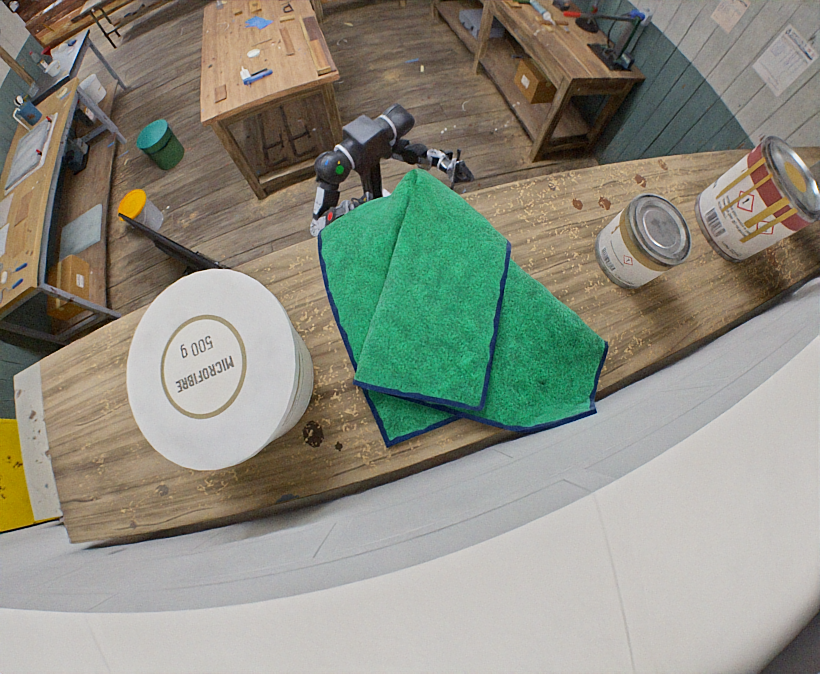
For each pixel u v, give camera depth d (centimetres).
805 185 22.1
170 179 241.9
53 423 29.5
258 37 163.8
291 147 223.2
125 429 29.7
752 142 114.6
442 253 31.6
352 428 30.1
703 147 146.8
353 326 31.5
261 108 161.8
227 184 239.2
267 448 29.7
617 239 29.3
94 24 325.3
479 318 30.8
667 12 119.2
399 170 240.3
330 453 29.7
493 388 30.1
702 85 126.8
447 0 293.4
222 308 22.9
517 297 30.9
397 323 30.1
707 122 136.1
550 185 35.2
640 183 35.8
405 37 276.1
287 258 33.3
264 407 21.6
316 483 29.1
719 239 32.6
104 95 249.4
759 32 79.7
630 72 160.5
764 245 28.4
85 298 198.1
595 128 219.1
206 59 160.8
